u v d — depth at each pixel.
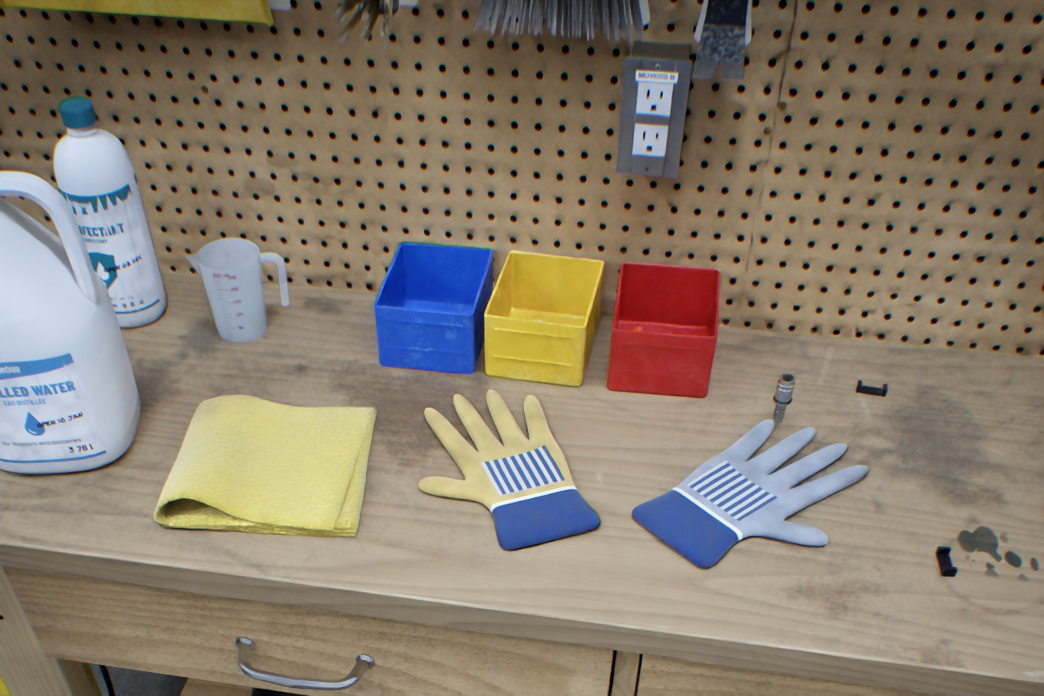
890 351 1.242
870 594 1.004
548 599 1.005
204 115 1.214
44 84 1.222
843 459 1.124
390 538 1.058
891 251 1.183
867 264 1.199
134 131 1.244
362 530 1.066
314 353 1.253
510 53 1.105
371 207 1.259
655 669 1.038
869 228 1.169
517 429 1.141
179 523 1.061
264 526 1.056
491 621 1.013
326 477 1.094
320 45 1.134
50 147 1.279
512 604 1.001
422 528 1.067
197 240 1.335
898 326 1.246
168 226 1.328
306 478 1.093
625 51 1.083
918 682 0.967
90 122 1.134
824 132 1.105
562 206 1.215
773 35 1.048
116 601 1.117
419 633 1.064
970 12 1.003
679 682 1.046
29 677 1.286
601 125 1.141
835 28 1.033
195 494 1.043
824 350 1.244
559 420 1.170
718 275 1.207
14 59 1.207
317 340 1.269
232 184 1.270
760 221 1.185
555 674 1.072
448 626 1.030
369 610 1.034
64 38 1.179
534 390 1.204
